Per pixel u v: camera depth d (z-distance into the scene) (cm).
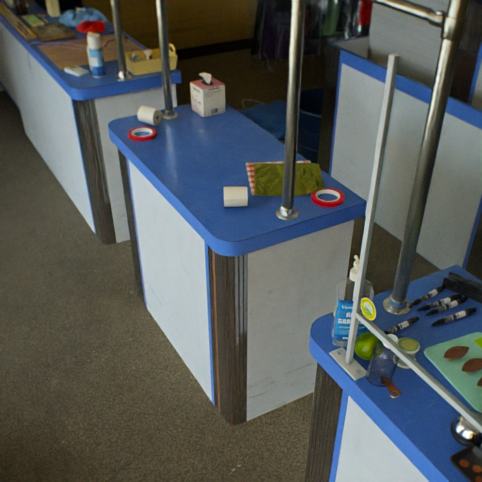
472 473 126.4
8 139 470.2
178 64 608.6
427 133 136.5
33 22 384.0
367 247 129.1
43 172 428.3
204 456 242.0
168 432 251.2
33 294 321.5
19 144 463.3
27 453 242.7
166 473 235.8
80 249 354.3
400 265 159.3
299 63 174.3
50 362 282.4
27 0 431.1
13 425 253.6
